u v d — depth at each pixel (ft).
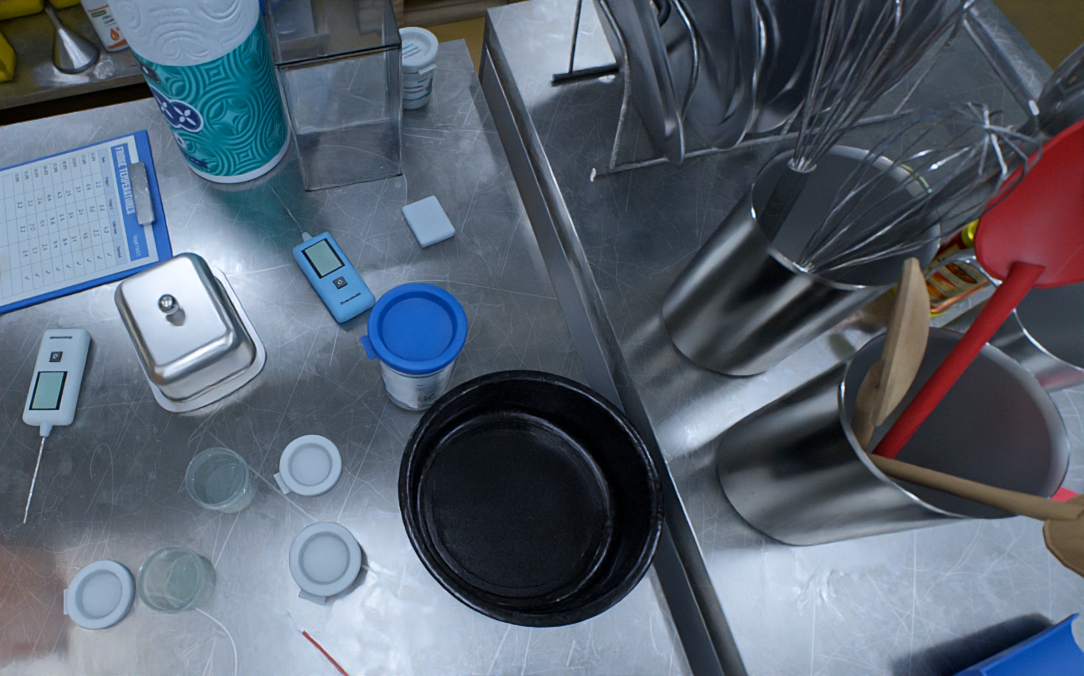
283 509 1.840
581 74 2.187
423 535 1.776
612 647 1.648
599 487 1.803
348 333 2.050
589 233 1.950
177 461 1.916
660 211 1.965
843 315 1.391
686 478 1.642
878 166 1.376
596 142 2.085
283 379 2.000
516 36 2.295
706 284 1.551
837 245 1.569
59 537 1.847
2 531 1.865
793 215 1.599
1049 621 1.467
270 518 1.832
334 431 1.923
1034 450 1.159
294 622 1.718
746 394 1.720
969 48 2.148
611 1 1.632
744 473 1.505
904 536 1.557
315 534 1.628
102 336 2.101
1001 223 1.072
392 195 2.254
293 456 1.882
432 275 2.115
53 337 2.037
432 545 1.767
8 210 2.311
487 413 1.895
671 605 1.803
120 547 1.825
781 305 1.388
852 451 1.152
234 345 1.863
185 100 1.941
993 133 0.848
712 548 1.572
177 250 2.217
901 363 0.769
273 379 2.002
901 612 1.492
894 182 1.370
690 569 1.641
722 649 1.558
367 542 1.789
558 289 2.204
